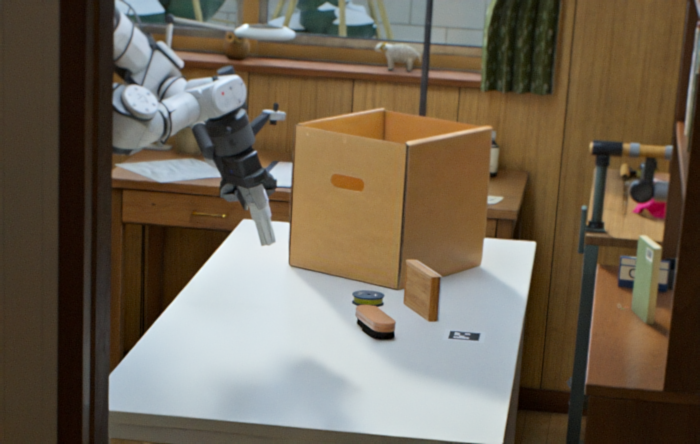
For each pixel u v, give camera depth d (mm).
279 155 5865
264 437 3461
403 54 5804
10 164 2238
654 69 5686
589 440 3508
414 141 4303
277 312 4159
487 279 4529
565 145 5796
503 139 5819
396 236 4352
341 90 5847
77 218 2244
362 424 3465
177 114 3841
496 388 3713
